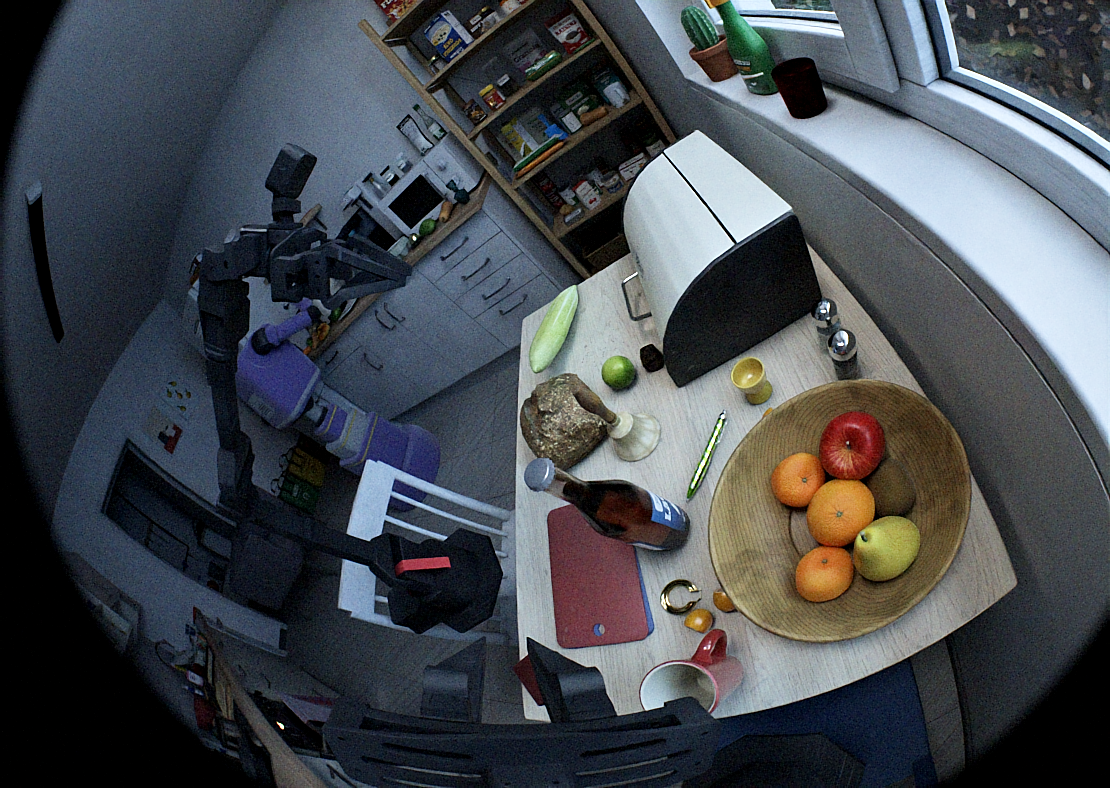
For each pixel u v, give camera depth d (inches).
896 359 15.83
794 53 18.13
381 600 20.97
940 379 12.70
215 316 10.13
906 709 6.64
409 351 79.61
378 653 46.13
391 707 34.16
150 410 60.76
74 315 22.61
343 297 11.01
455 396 93.74
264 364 54.72
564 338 31.02
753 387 18.05
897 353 17.59
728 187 21.29
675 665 9.54
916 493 10.67
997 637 5.59
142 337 67.36
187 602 34.54
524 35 60.85
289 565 60.76
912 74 10.73
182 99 37.03
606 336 30.56
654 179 27.80
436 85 60.44
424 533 28.77
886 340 16.83
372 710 2.34
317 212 75.28
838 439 12.54
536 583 18.73
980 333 8.37
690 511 17.53
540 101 71.59
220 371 10.38
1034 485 5.55
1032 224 6.58
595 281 36.49
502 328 78.08
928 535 8.85
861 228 15.49
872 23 10.30
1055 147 5.20
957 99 9.02
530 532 21.75
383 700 35.82
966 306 8.85
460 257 67.20
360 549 16.62
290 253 11.05
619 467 21.89
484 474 69.41
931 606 7.30
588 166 81.12
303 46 54.36
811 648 9.27
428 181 61.55
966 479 8.24
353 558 15.85
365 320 73.24
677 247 21.55
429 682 3.40
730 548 13.12
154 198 46.62
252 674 20.01
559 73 68.58
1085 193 4.33
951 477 9.15
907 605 6.78
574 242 91.95
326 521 91.52
